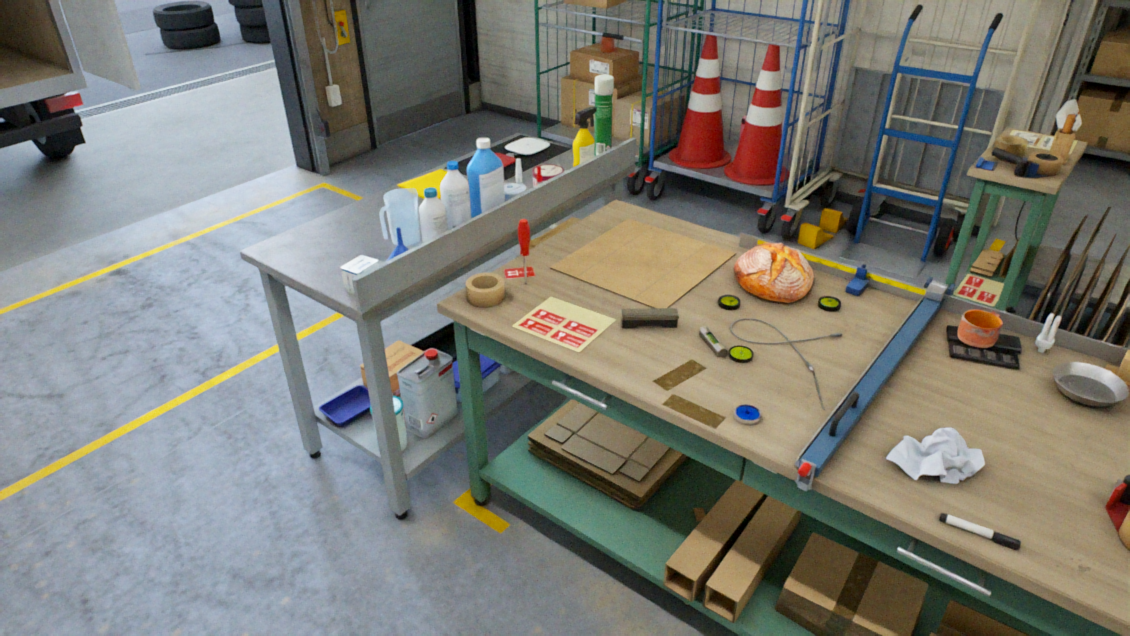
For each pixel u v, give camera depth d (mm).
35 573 2422
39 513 2632
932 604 2058
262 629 2239
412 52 5426
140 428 2989
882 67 4106
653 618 2245
